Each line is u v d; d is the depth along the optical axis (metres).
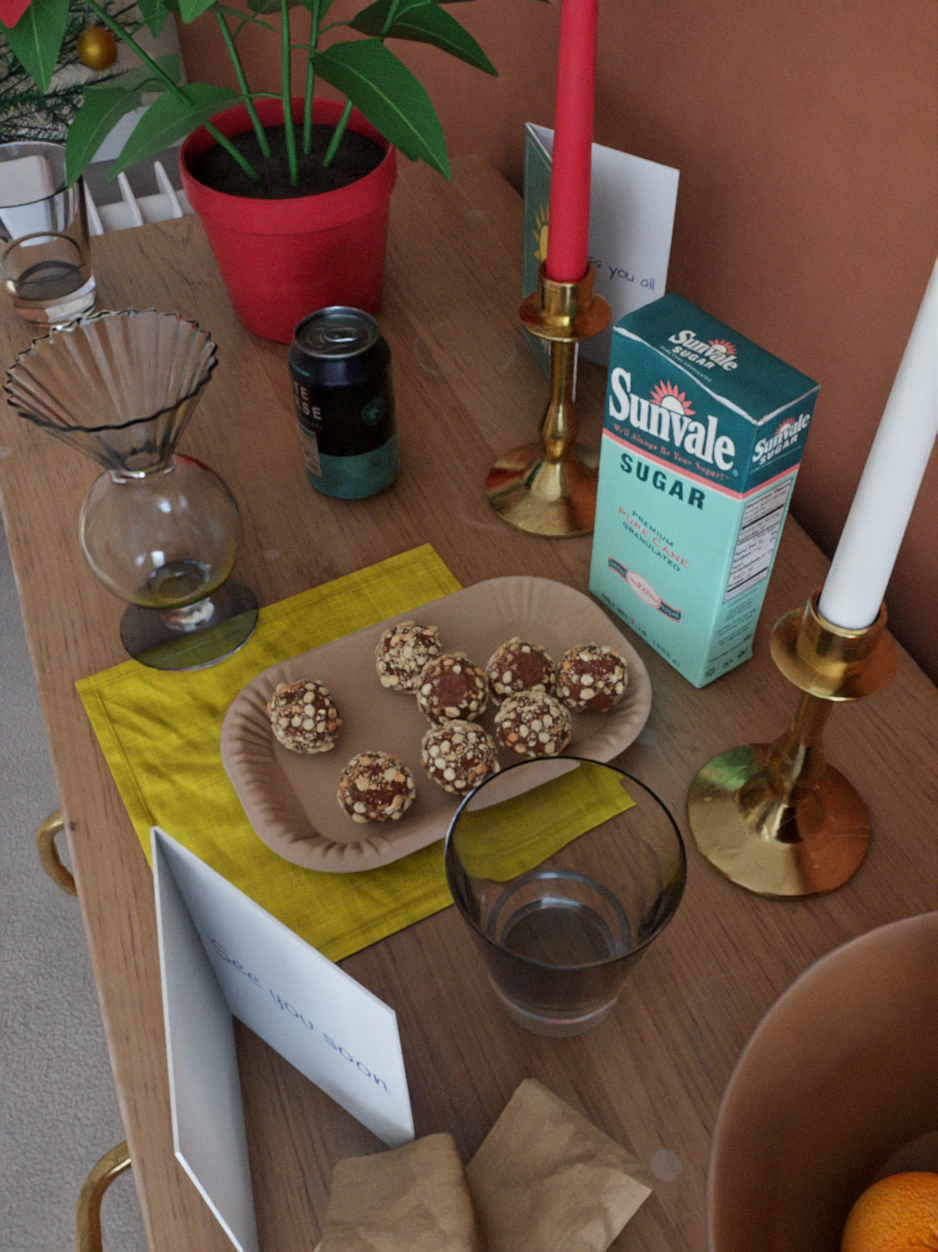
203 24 2.180
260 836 0.532
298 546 0.677
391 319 0.824
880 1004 0.435
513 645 0.579
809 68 0.581
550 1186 0.416
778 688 0.603
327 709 0.560
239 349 0.804
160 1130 0.464
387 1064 0.380
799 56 0.585
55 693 0.610
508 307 0.831
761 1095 0.403
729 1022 0.488
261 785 0.550
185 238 0.900
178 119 0.680
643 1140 0.458
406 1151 0.417
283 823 0.537
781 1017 0.411
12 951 1.379
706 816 0.545
